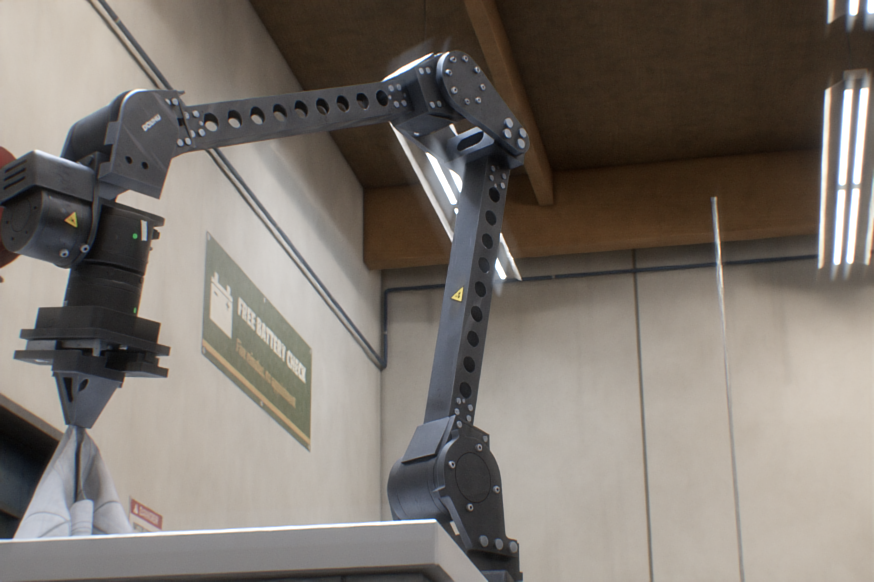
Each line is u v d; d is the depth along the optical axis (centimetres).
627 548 1020.8
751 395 1039.1
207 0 787.5
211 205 769.1
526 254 1058.1
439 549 83.7
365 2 859.9
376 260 1065.2
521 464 1052.4
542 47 907.6
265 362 833.8
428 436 147.6
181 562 85.3
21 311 558.3
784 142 1025.5
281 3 859.8
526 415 1063.1
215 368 756.0
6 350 544.6
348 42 899.8
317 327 940.9
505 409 1067.2
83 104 626.2
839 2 714.0
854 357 1034.8
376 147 1025.8
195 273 739.0
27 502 586.7
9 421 554.1
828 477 1012.0
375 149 1028.6
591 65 927.9
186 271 727.3
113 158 125.3
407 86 156.5
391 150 1030.2
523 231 1051.9
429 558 83.2
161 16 721.1
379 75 936.3
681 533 1017.5
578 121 994.7
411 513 146.5
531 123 973.4
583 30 890.3
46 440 577.3
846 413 1023.5
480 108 159.6
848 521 1000.5
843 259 1009.5
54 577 86.2
